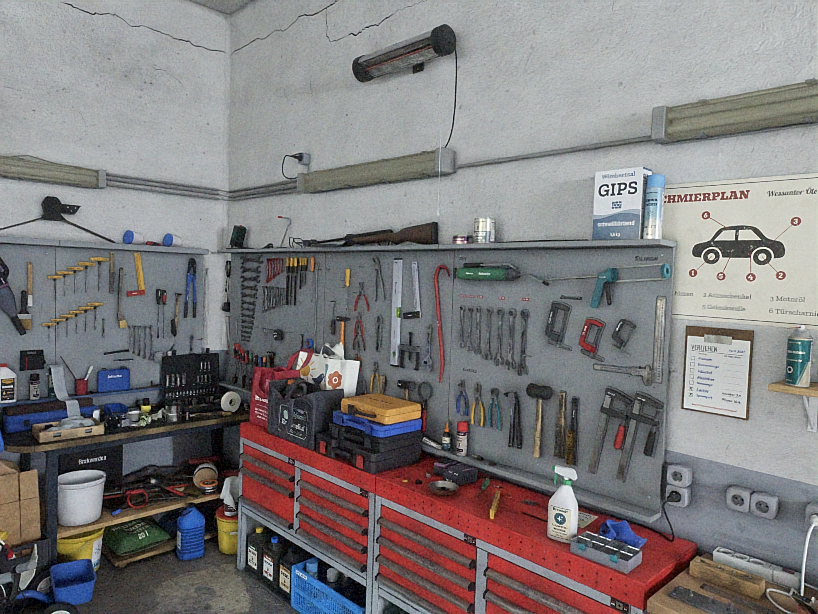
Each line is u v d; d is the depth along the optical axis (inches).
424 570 100.53
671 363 88.16
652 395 89.04
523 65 106.23
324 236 149.44
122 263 163.81
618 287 92.64
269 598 133.77
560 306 99.31
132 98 164.38
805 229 76.09
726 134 82.73
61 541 138.73
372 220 136.03
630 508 89.49
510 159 107.33
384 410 111.29
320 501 121.63
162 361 169.58
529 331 104.43
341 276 142.50
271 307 164.05
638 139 90.45
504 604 87.48
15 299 147.05
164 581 139.88
